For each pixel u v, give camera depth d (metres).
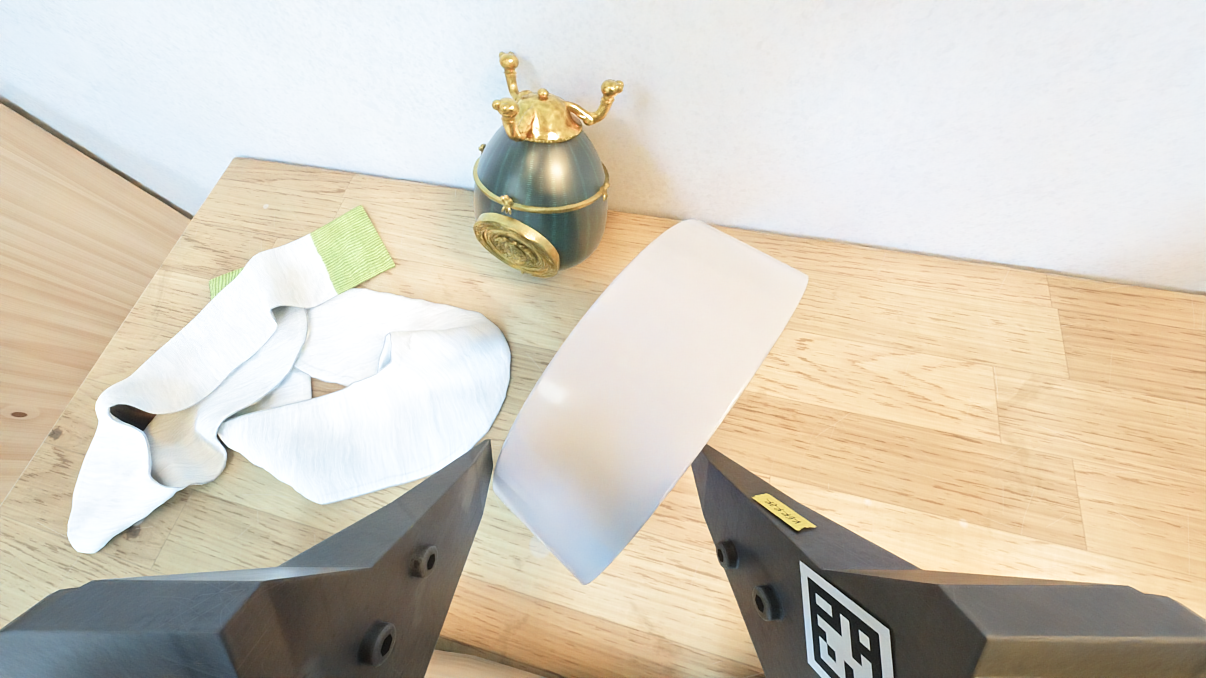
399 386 0.228
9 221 0.342
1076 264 0.223
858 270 0.237
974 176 0.188
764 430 0.210
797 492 0.198
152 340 0.263
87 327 0.403
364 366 0.241
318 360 0.244
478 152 0.255
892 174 0.198
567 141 0.177
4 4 0.234
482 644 0.187
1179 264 0.207
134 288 0.434
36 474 0.237
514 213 0.183
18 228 0.348
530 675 0.170
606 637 0.184
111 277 0.414
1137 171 0.168
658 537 0.197
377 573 0.068
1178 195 0.174
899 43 0.146
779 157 0.204
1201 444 0.190
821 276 0.238
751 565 0.086
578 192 0.183
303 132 0.278
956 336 0.218
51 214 0.365
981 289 0.226
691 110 0.192
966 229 0.219
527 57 0.186
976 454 0.197
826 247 0.244
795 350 0.223
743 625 0.181
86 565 0.216
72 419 0.248
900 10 0.137
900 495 0.194
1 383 0.356
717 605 0.185
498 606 0.192
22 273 0.355
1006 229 0.212
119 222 0.411
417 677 0.081
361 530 0.076
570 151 0.177
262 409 0.236
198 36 0.221
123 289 0.425
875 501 0.194
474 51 0.190
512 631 0.188
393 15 0.183
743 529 0.088
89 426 0.245
